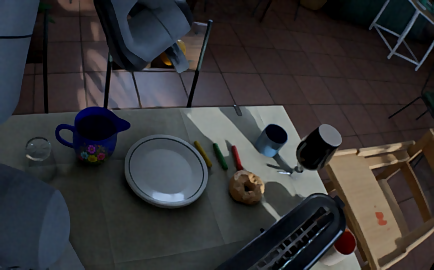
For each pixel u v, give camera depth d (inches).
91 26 89.20
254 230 31.94
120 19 21.23
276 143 36.18
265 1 129.47
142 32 25.30
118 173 31.41
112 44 24.63
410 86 129.50
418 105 121.87
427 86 138.96
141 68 26.92
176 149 34.25
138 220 29.17
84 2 95.44
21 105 66.90
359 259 68.17
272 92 93.95
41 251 11.47
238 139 38.49
